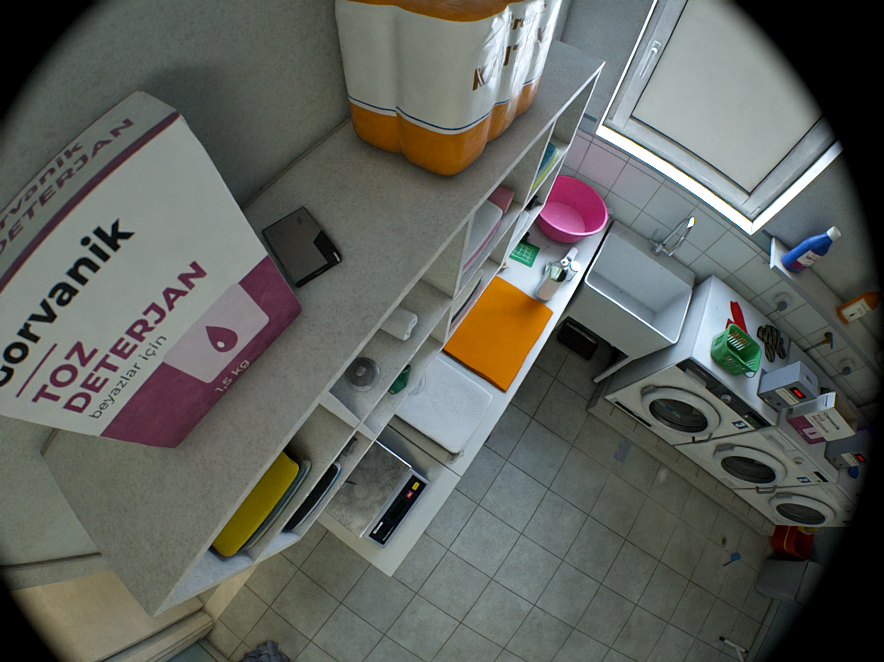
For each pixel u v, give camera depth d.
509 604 1.782
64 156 0.158
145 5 0.200
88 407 0.218
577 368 2.291
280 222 0.448
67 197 0.142
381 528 1.132
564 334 2.377
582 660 1.625
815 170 0.814
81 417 0.216
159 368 0.268
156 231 0.195
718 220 1.274
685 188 1.290
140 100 0.173
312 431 0.631
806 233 0.983
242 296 0.307
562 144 0.907
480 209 0.740
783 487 1.401
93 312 0.185
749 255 1.271
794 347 1.297
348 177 0.491
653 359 1.665
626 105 1.253
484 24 0.281
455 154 0.437
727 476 1.744
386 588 1.828
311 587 1.823
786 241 1.082
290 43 0.363
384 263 0.436
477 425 1.242
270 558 1.877
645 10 0.822
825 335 1.175
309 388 0.380
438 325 0.893
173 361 0.278
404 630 1.737
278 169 0.496
